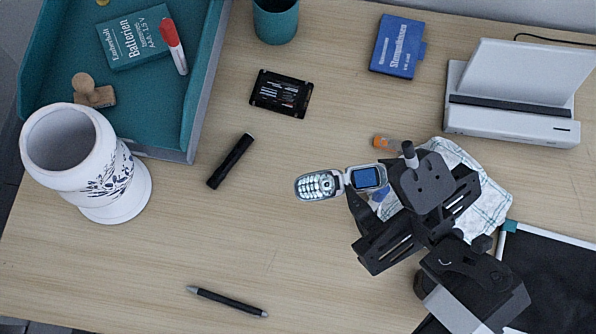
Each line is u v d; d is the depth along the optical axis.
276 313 0.857
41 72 0.886
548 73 0.889
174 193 0.913
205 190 0.915
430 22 1.007
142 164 0.918
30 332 1.252
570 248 0.874
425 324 0.506
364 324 0.853
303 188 0.667
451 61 0.972
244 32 1.001
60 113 0.746
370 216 0.588
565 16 1.006
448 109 0.924
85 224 0.898
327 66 0.982
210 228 0.896
